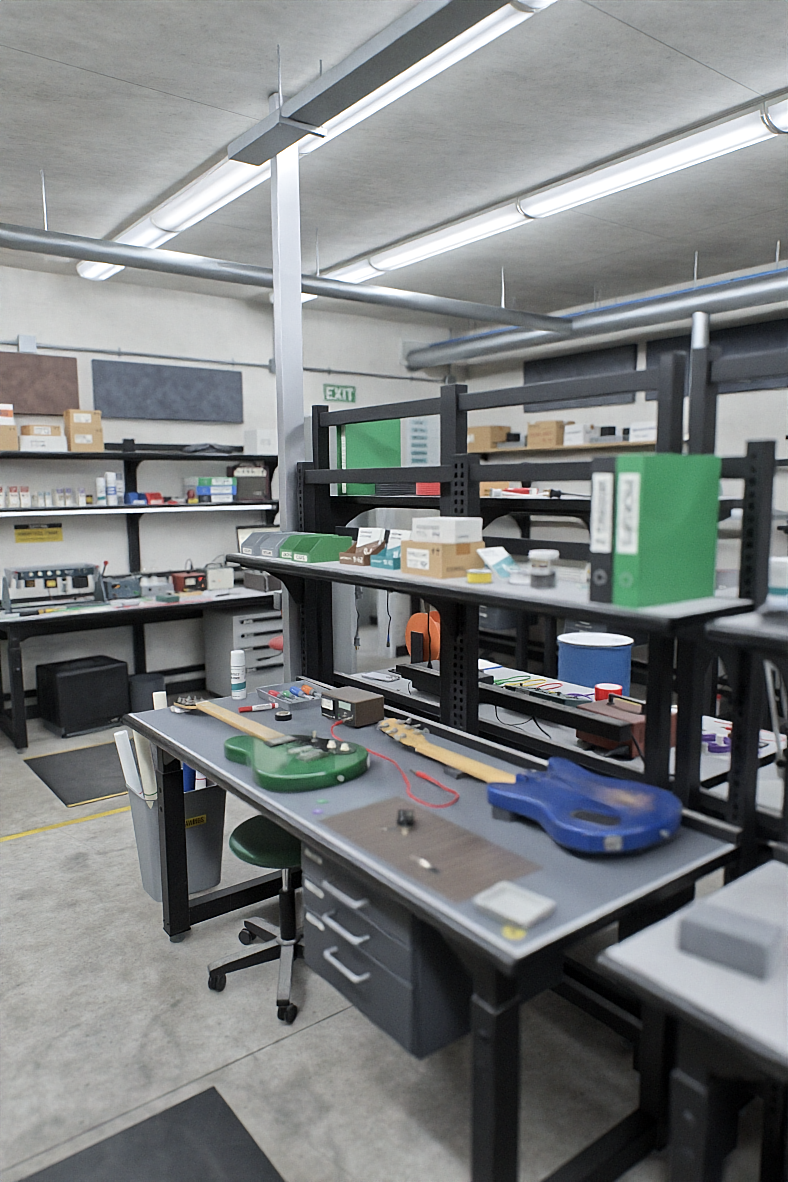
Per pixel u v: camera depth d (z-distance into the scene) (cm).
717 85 282.6
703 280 553.1
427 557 213.0
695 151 321.9
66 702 497.4
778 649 132.5
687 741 189.7
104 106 294.2
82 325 538.8
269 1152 190.3
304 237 452.8
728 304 469.0
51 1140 194.3
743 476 165.7
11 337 513.9
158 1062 220.2
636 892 153.0
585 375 631.6
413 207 405.1
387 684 312.6
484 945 136.5
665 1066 183.0
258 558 272.7
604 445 593.9
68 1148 191.9
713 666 483.1
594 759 218.6
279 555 271.7
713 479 167.3
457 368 737.1
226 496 575.1
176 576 566.9
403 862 165.3
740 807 172.8
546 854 168.4
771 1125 173.5
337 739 245.3
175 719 267.8
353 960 179.7
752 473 164.2
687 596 166.1
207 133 317.6
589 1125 197.4
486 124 311.8
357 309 641.6
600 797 179.4
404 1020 166.0
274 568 263.2
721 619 158.6
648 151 333.7
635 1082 211.4
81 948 274.8
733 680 167.6
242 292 581.3
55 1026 235.3
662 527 158.5
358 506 320.0
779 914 144.8
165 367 569.7
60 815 385.9
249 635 561.5
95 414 520.3
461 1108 203.1
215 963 250.1
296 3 232.2
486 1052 148.4
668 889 157.3
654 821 166.5
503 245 471.5
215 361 594.7
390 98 274.3
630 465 154.8
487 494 240.8
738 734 174.8
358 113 284.5
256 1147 191.2
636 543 155.3
